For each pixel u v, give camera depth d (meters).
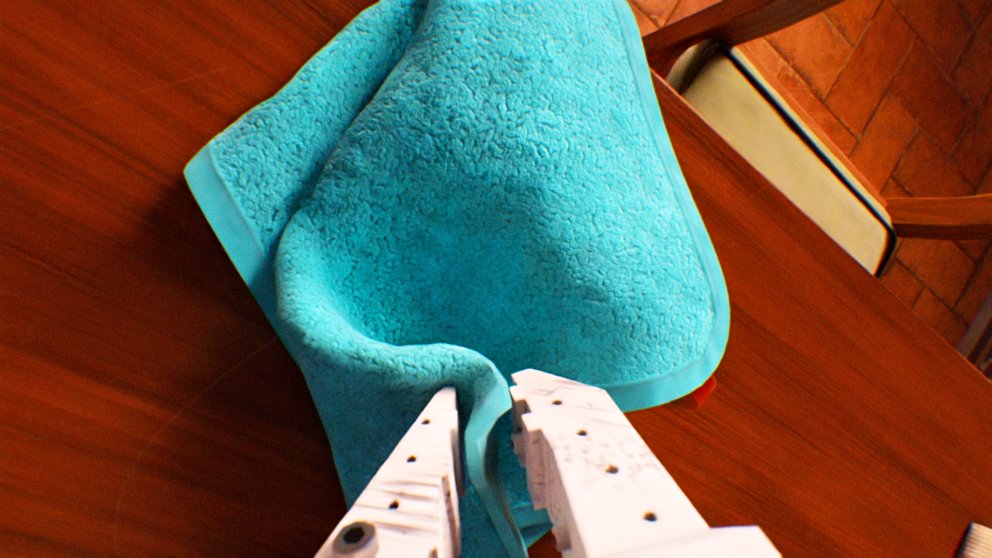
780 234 0.177
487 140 0.112
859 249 0.639
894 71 1.240
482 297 0.125
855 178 0.653
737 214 0.170
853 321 0.194
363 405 0.112
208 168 0.111
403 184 0.115
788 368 0.187
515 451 0.102
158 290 0.119
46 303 0.113
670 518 0.073
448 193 0.116
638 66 0.130
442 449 0.093
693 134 0.161
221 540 0.131
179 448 0.125
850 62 1.193
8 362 0.112
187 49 0.115
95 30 0.109
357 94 0.120
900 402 0.209
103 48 0.110
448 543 0.090
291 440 0.133
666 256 0.119
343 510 0.140
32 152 0.109
